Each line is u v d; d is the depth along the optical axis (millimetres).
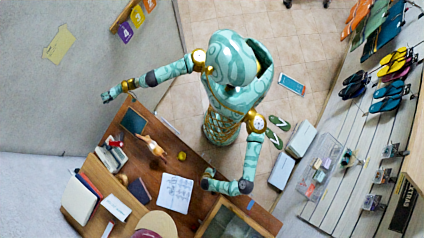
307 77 2267
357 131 1264
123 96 1382
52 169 854
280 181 1992
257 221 1179
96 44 880
